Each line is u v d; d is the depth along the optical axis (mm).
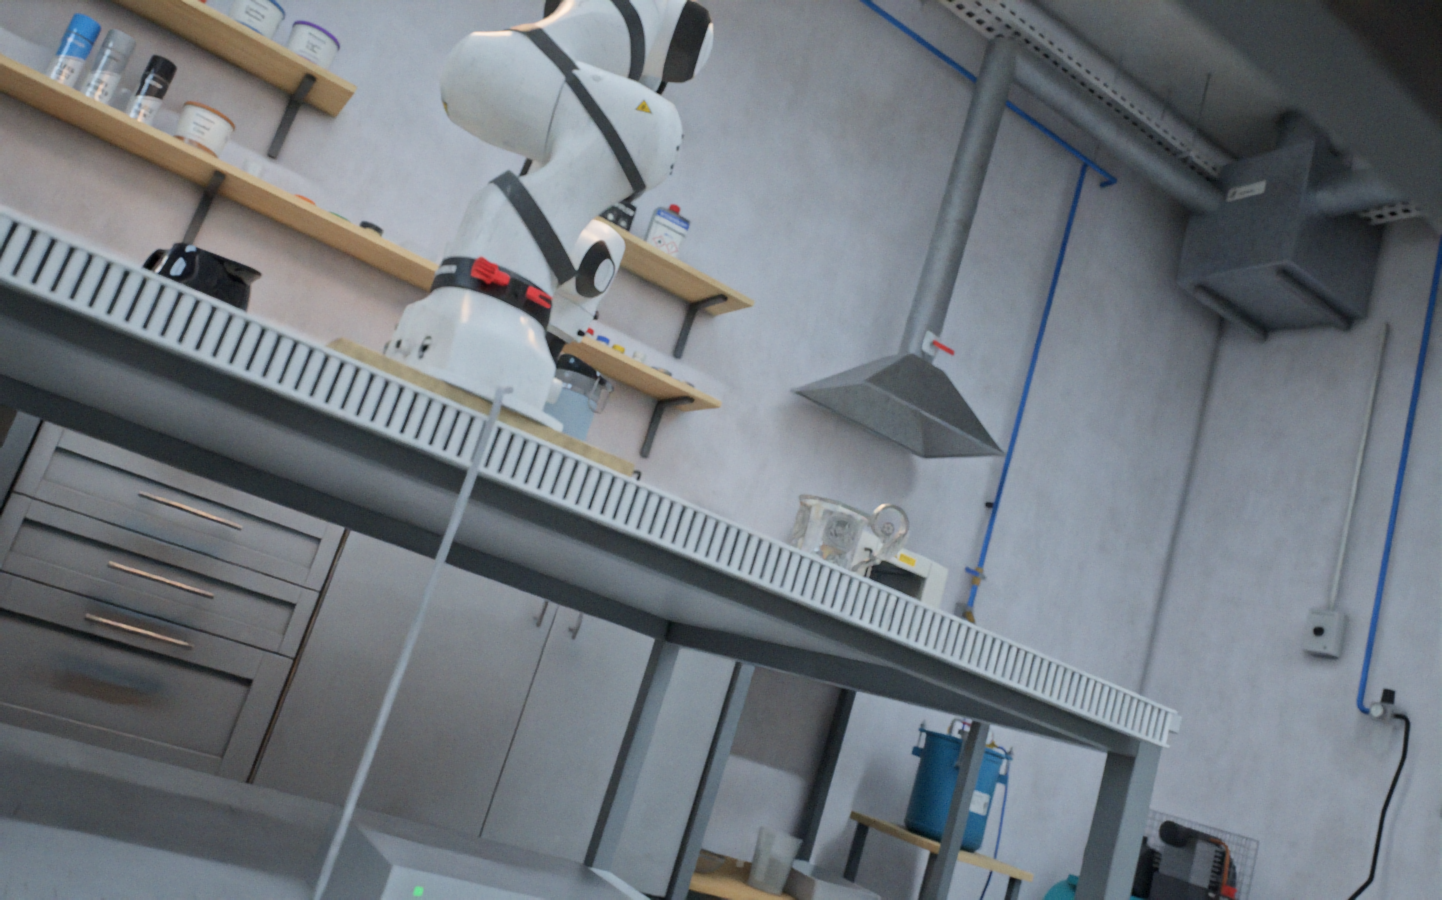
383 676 2506
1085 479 4574
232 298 1472
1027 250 4473
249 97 3082
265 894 1399
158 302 852
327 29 3191
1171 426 4839
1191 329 4930
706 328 3747
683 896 2819
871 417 3985
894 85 4181
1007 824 4291
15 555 2179
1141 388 4758
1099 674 4564
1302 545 4322
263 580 2394
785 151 3932
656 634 2456
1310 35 310
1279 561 4376
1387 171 354
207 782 1937
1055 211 4558
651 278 3613
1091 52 4700
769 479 3841
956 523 4234
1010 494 4372
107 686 2252
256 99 3090
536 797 2666
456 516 924
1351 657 4009
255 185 2859
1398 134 336
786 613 1157
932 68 4274
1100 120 4287
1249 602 4416
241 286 1486
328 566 2460
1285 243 4275
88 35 2766
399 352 1096
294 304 3115
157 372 883
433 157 3323
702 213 3759
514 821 2637
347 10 3221
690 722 2873
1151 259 4824
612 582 1974
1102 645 4579
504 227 1129
